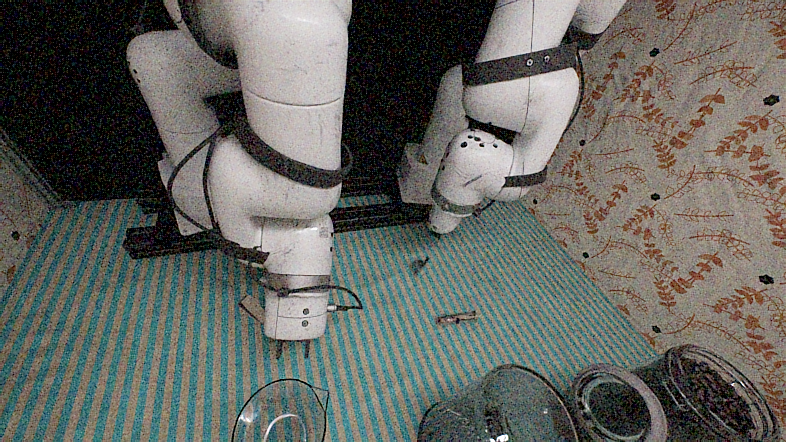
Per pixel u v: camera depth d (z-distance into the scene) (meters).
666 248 0.538
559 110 0.305
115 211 0.539
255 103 0.203
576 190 0.682
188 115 0.377
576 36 0.371
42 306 0.409
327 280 0.346
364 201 0.698
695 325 0.513
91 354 0.382
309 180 0.246
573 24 0.364
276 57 0.177
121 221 0.527
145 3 0.324
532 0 0.265
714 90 0.458
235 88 0.411
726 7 0.436
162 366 0.389
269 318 0.329
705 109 0.469
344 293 0.518
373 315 0.501
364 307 0.508
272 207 0.264
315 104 0.204
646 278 0.573
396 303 0.526
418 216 0.676
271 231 0.320
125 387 0.366
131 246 0.459
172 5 0.206
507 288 0.602
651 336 0.577
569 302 0.610
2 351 0.366
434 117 0.557
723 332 0.481
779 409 0.435
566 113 0.310
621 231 0.604
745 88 0.428
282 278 0.319
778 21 0.395
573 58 0.298
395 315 0.509
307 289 0.310
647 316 0.580
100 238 0.496
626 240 0.598
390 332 0.486
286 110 0.201
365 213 0.613
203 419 0.360
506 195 0.368
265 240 0.318
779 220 0.414
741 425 0.299
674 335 0.543
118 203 0.552
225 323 0.443
